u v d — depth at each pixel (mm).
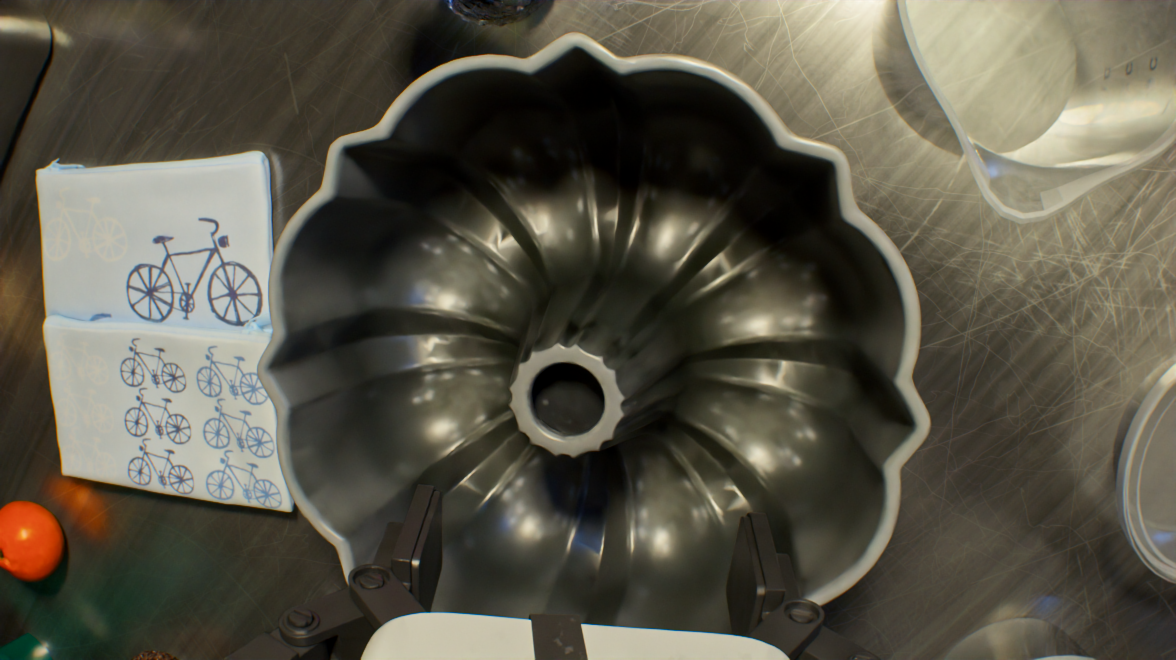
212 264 451
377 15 418
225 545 490
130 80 455
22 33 423
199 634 509
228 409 454
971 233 376
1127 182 355
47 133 475
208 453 464
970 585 401
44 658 547
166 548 503
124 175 451
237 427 454
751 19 382
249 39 435
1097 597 387
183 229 450
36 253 491
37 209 485
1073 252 366
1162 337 361
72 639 544
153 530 503
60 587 536
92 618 533
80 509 516
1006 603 398
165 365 463
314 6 424
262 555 485
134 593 517
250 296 448
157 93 452
